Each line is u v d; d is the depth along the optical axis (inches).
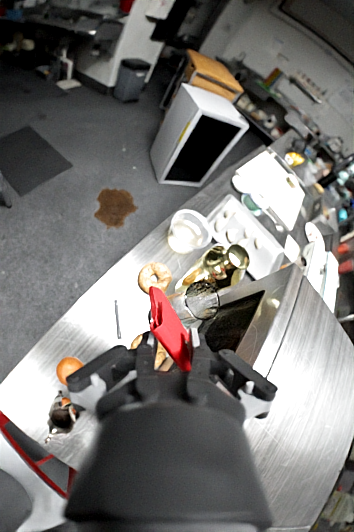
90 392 4.18
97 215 59.25
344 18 37.63
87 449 2.18
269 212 34.60
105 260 55.95
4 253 44.05
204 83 55.84
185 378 4.76
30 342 40.82
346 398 10.78
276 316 10.02
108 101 81.48
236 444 2.18
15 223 47.60
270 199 35.56
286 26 66.51
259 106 128.96
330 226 38.68
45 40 54.44
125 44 58.25
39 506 10.03
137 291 20.15
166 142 62.70
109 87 78.72
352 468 40.55
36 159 55.82
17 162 52.42
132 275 20.49
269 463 6.93
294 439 7.92
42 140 59.01
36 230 49.90
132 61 65.83
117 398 3.85
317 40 63.56
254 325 11.05
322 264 31.29
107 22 46.93
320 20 49.37
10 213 47.60
